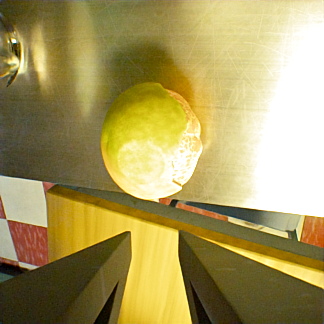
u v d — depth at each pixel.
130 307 0.320
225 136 0.220
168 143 0.165
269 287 0.050
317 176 0.213
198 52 0.203
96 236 0.294
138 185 0.177
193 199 0.247
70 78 0.236
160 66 0.214
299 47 0.186
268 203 0.230
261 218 0.966
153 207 0.295
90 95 0.237
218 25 0.194
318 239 1.212
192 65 0.208
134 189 0.182
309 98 0.195
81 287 0.052
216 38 0.197
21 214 1.627
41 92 0.248
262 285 0.051
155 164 0.169
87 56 0.226
